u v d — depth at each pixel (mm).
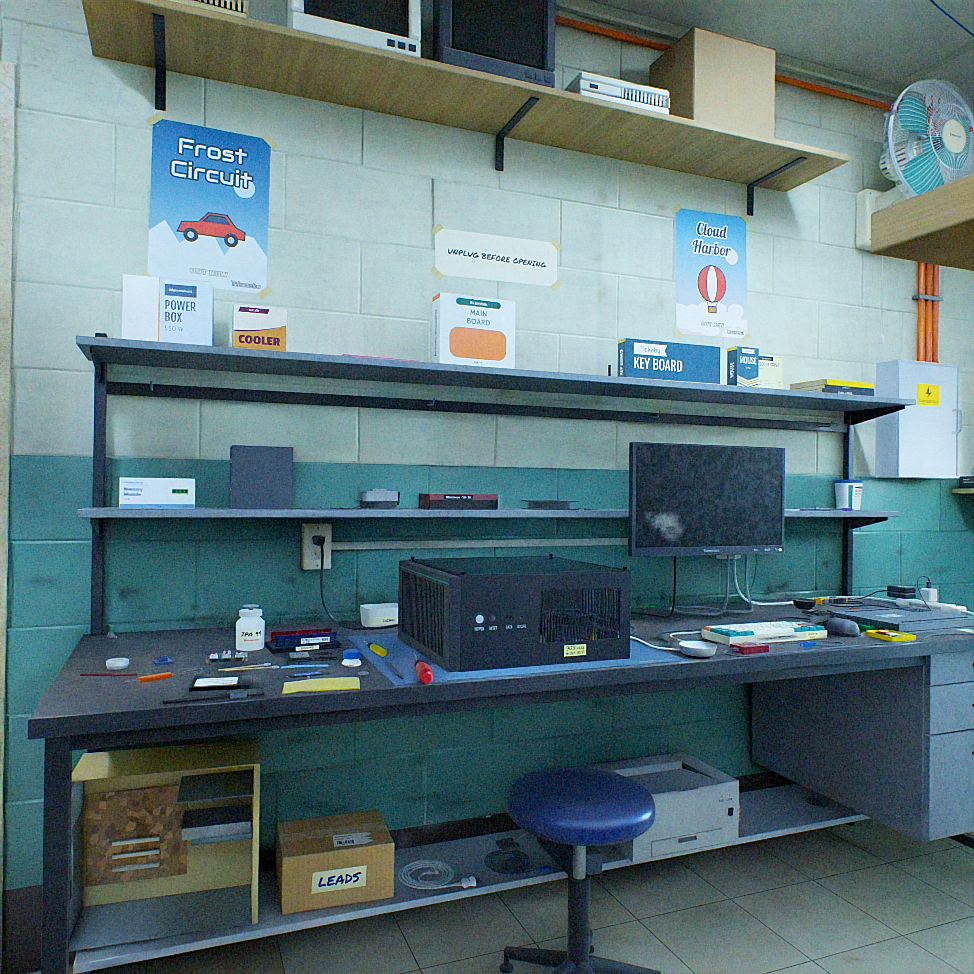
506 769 2221
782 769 2339
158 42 1758
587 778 1778
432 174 2141
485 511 1977
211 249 1926
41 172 1789
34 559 1783
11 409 1766
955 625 2021
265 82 1935
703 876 2267
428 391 2137
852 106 2714
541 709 2262
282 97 1991
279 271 1988
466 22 1907
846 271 2703
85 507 1822
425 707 1419
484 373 1913
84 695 1285
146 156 1872
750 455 2103
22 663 1774
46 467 1792
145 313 1731
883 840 2518
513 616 1514
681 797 2060
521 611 1520
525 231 2246
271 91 1981
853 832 2575
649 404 2402
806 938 1957
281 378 1991
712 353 2316
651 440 2404
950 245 310
